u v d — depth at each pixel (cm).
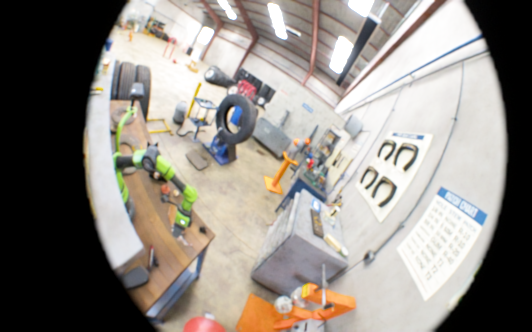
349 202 155.1
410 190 74.0
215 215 144.8
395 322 19.1
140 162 20.2
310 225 103.9
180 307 31.7
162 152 137.2
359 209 126.8
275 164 428.2
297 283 94.7
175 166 145.1
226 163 253.0
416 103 109.3
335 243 92.5
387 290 40.2
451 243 22.1
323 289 42.7
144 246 20.4
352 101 582.1
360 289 57.2
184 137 205.9
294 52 1321.3
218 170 219.6
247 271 110.7
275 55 1403.5
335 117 479.8
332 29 682.2
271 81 1455.1
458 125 42.8
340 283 76.6
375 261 65.4
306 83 1401.9
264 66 1441.2
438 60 70.1
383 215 86.8
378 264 61.2
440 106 67.3
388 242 66.7
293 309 53.8
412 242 48.0
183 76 457.9
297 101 492.9
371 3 335.5
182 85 375.4
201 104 192.9
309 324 43.4
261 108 1340.7
